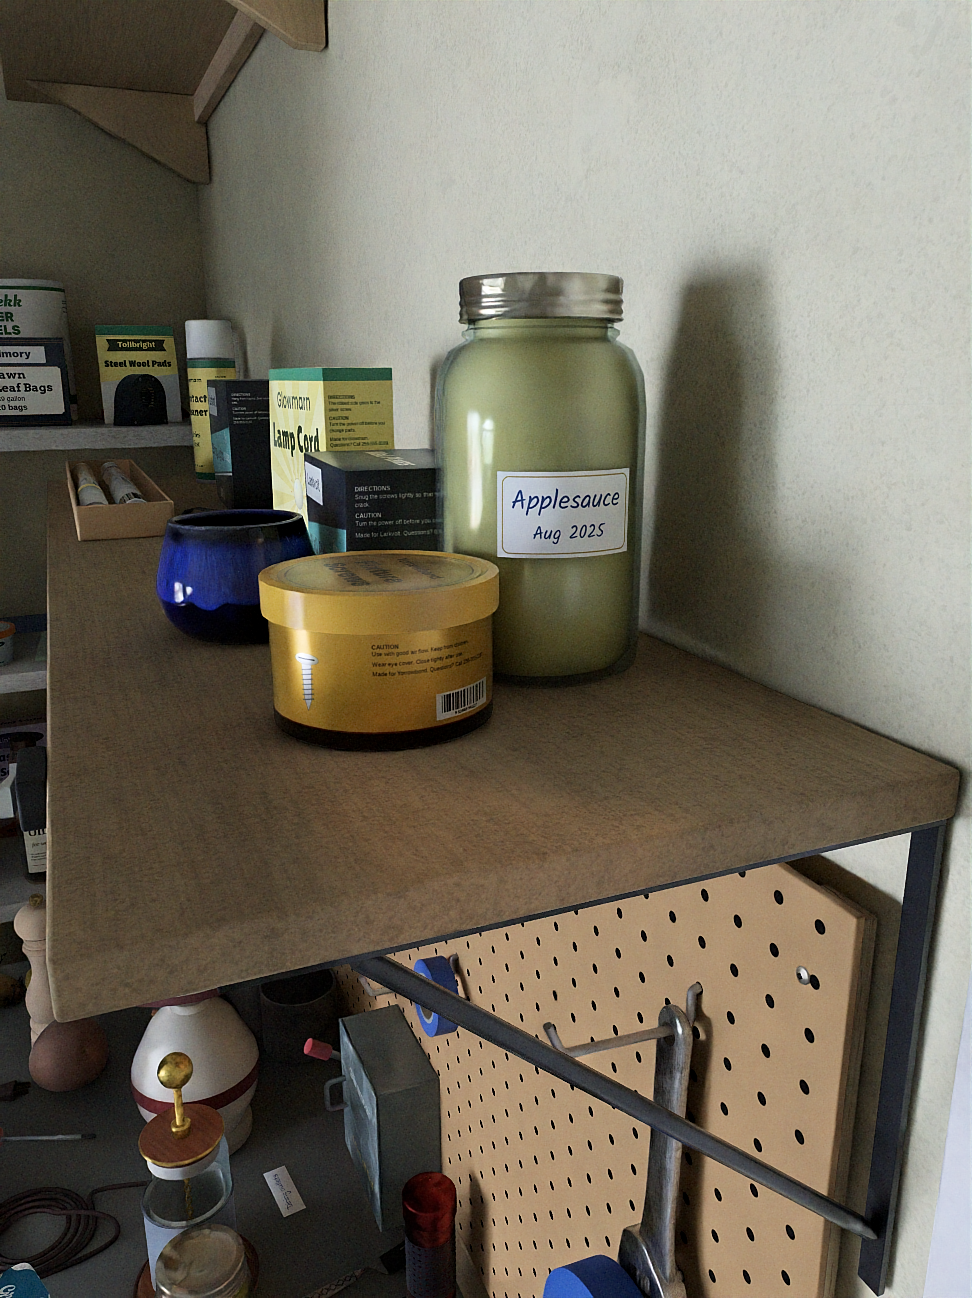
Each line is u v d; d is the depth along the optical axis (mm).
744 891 444
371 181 890
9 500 1801
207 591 495
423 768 356
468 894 284
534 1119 708
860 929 381
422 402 831
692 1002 485
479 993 787
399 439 897
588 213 552
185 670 475
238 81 1367
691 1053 482
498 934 734
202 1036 1061
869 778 345
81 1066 1174
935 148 338
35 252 1721
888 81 353
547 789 337
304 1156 1101
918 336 353
